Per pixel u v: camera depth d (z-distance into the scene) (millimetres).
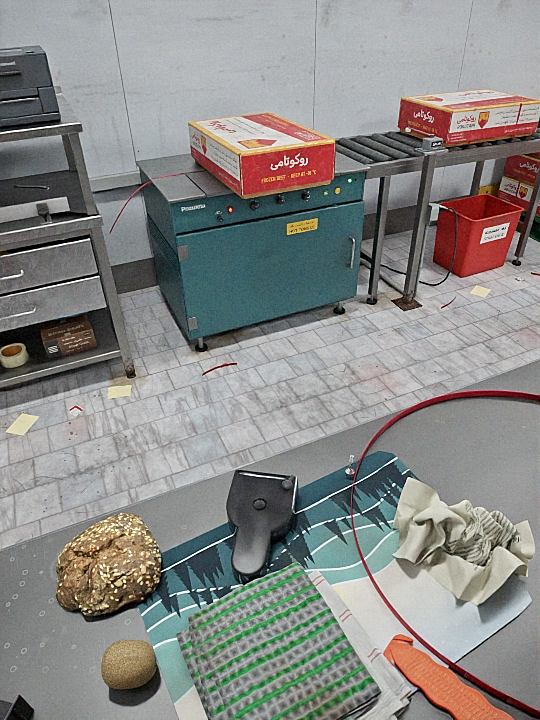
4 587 537
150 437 1929
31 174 2301
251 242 2114
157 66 2270
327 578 537
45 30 2022
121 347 2110
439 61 2839
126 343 2109
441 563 546
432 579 533
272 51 2440
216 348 2388
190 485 646
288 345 2396
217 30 2288
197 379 2205
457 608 507
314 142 1848
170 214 1939
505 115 2423
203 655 465
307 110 2683
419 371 2220
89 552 522
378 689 432
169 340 2448
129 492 1721
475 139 2425
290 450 691
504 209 2904
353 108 2785
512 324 2505
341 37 2538
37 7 1968
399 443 697
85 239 1792
